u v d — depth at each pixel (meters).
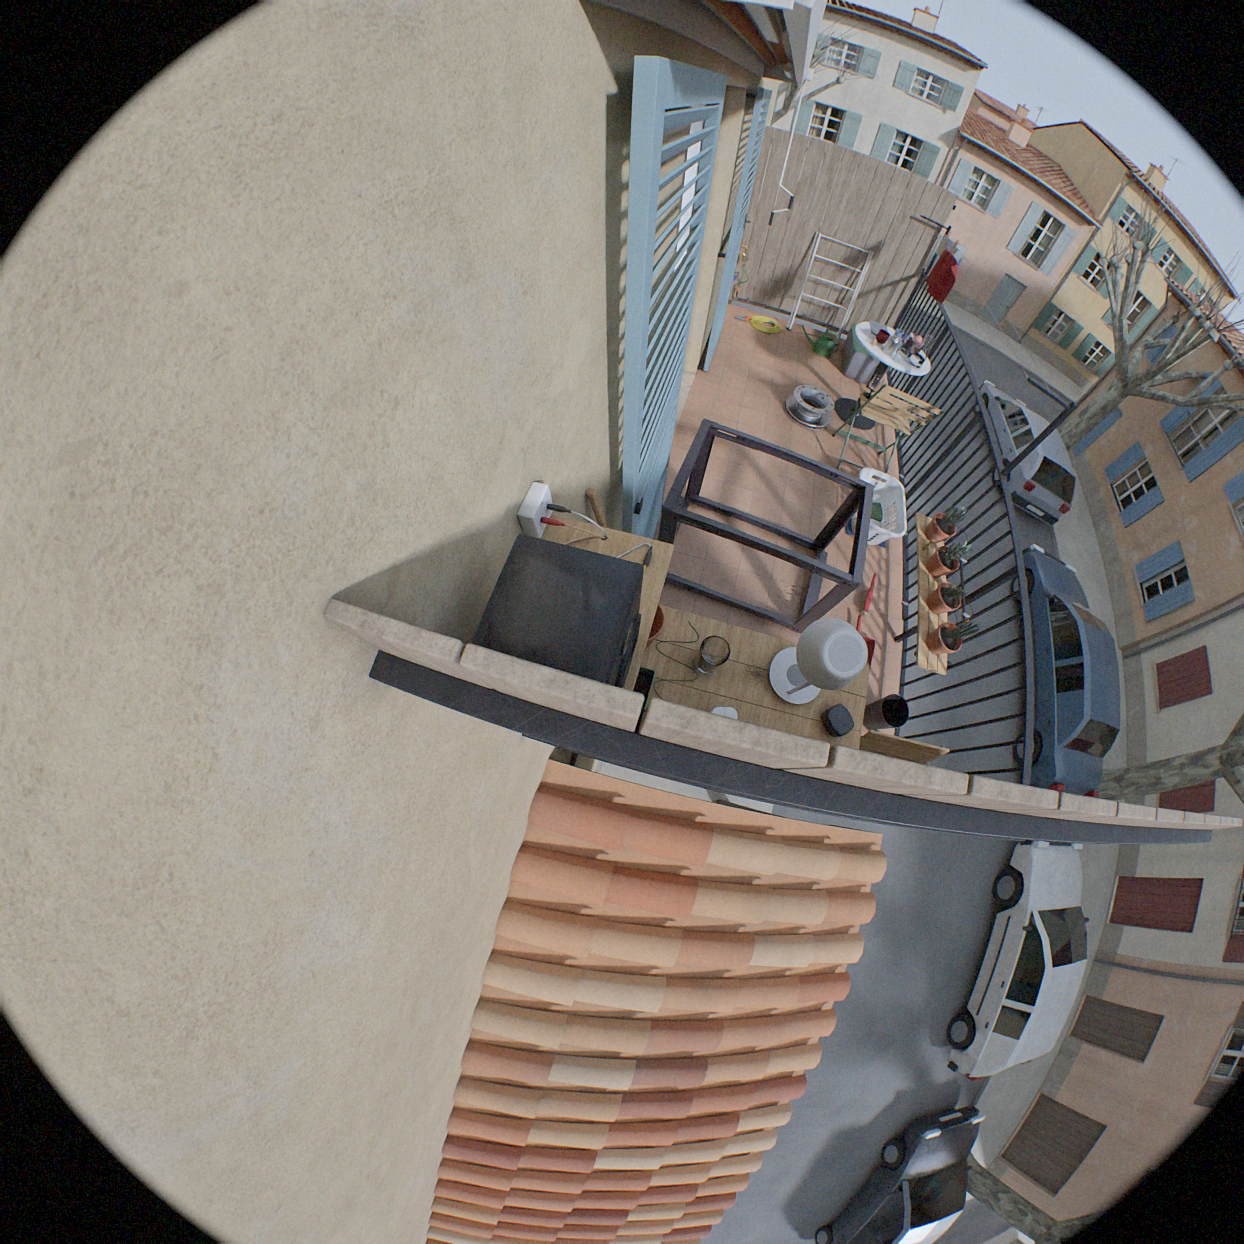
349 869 0.377
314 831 0.313
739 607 2.283
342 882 0.363
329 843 0.338
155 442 0.110
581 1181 0.900
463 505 0.473
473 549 0.535
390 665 0.378
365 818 0.405
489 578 0.613
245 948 0.203
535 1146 0.978
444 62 0.096
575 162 0.337
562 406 0.671
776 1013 1.489
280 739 0.262
